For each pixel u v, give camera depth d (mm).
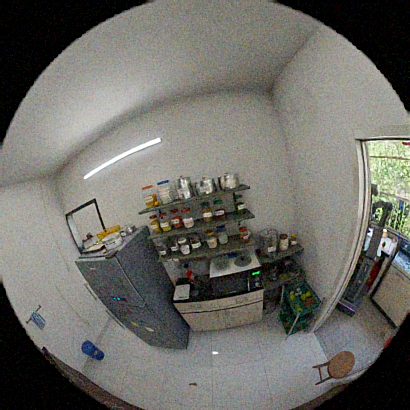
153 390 433
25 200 494
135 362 814
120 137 1069
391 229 647
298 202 1197
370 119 189
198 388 548
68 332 538
